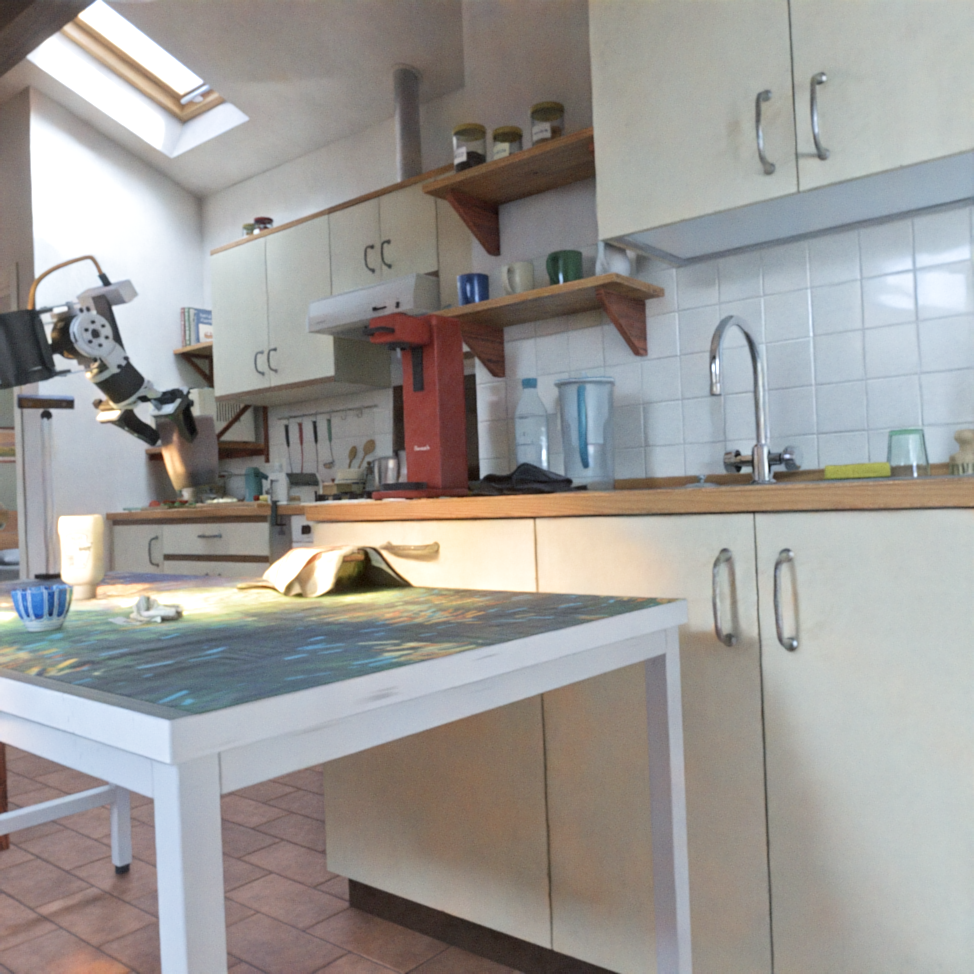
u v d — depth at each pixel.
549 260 2.005
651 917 1.427
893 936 1.193
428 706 0.850
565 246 2.207
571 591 1.515
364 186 4.031
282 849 2.328
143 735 0.661
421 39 3.443
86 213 4.350
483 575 1.637
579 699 1.508
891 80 1.408
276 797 2.747
